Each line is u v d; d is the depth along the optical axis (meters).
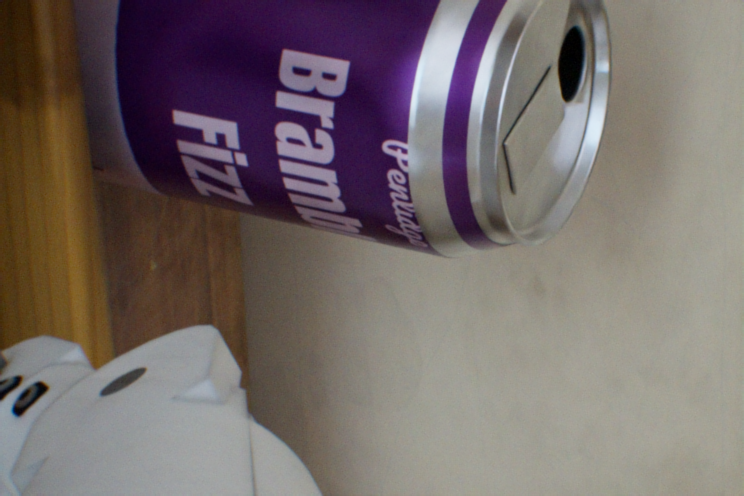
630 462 0.569
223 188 0.451
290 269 0.592
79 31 0.447
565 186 0.462
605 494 0.577
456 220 0.431
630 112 0.525
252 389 0.617
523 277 0.559
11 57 0.426
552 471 0.581
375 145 0.423
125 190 0.517
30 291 0.453
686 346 0.546
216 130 0.439
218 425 0.152
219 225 0.558
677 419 0.556
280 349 0.606
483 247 0.443
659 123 0.522
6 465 0.189
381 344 0.589
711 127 0.517
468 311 0.572
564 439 0.575
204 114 0.438
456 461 0.595
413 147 0.420
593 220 0.542
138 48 0.441
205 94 0.437
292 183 0.438
